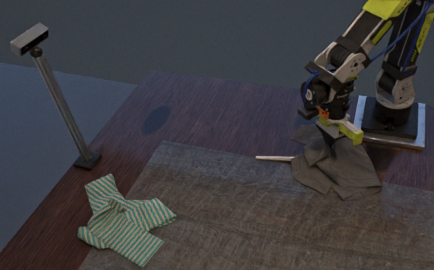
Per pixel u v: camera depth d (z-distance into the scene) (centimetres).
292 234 91.5
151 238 94.3
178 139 118.7
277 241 90.6
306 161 104.2
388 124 109.8
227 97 130.9
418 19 86.7
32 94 290.3
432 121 113.2
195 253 90.6
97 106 271.6
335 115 95.1
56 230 99.3
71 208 103.9
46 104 279.4
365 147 108.7
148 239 94.2
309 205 96.8
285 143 112.9
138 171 110.9
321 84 88.4
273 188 101.7
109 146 119.6
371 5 86.0
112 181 107.2
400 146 107.2
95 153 116.3
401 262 84.0
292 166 105.6
